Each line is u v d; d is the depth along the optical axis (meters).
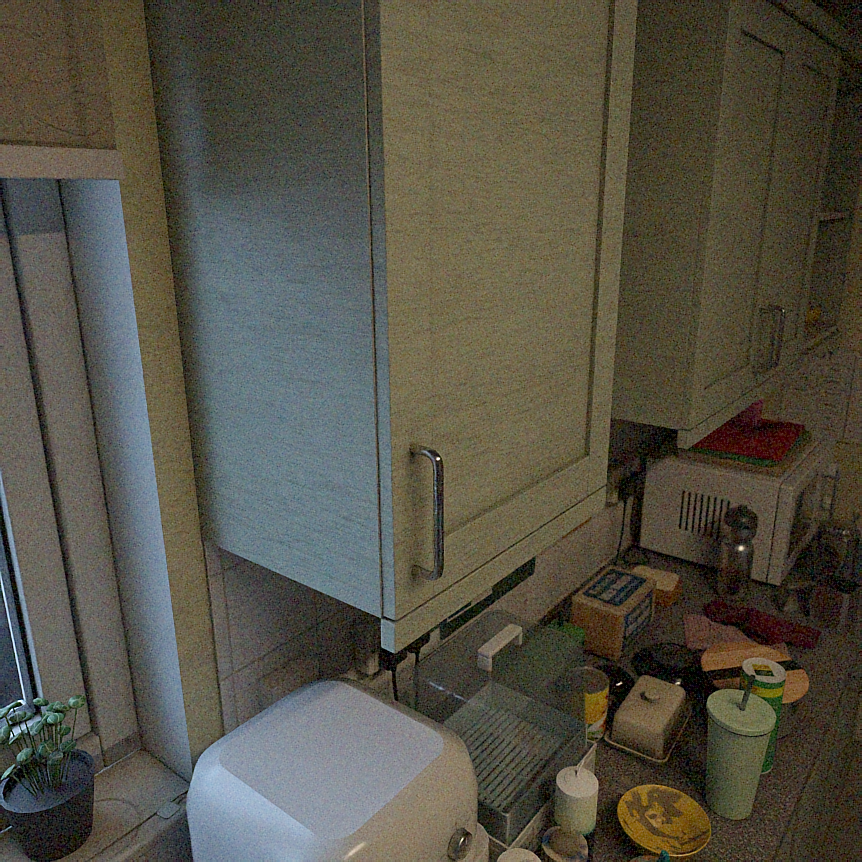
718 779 1.123
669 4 1.183
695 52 1.176
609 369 1.018
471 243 0.732
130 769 1.009
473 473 0.809
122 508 0.922
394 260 0.636
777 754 1.267
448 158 0.682
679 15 1.177
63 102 0.688
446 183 0.686
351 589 0.758
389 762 0.826
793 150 1.568
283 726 0.885
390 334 0.649
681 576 1.868
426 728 0.879
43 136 0.680
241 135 0.701
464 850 0.812
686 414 1.326
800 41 1.444
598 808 1.157
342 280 0.664
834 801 2.075
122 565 0.959
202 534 0.914
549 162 0.819
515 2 0.720
